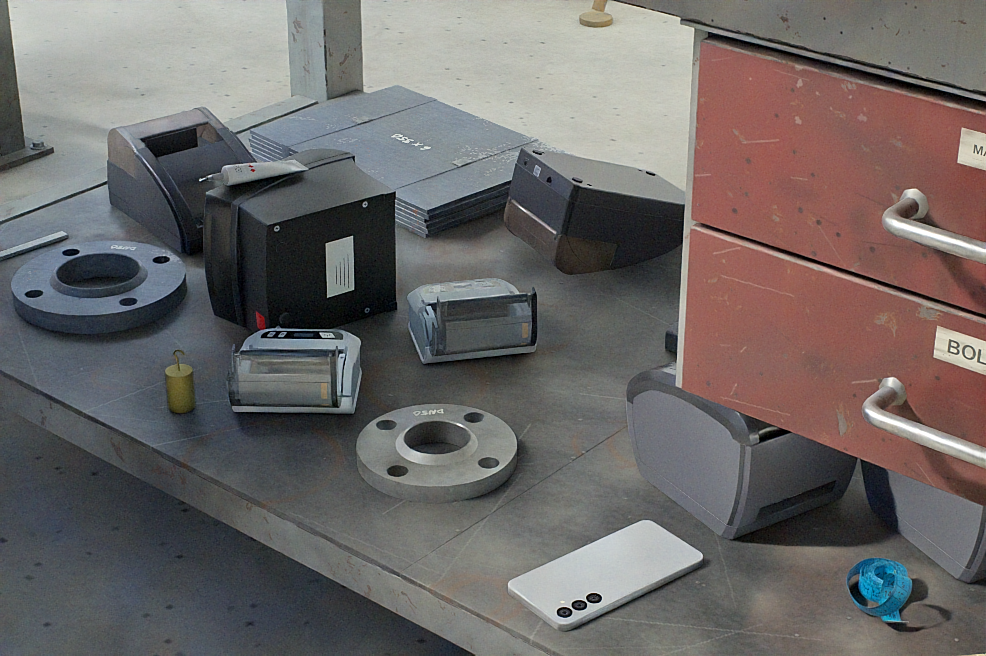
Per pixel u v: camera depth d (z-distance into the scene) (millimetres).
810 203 1192
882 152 1144
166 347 1994
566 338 2015
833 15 1137
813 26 1149
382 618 1905
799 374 1246
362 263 2022
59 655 1850
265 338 1916
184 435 1833
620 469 1780
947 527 1617
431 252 2205
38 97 3223
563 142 3048
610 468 1781
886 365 1198
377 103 2532
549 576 1610
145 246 2165
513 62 3388
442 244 2225
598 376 1941
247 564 1989
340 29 2630
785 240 1215
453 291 2012
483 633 1584
